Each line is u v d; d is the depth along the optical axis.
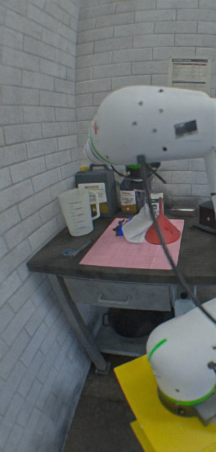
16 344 0.532
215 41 0.884
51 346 0.745
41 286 0.751
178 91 0.290
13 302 0.566
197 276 0.699
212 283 0.715
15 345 0.526
